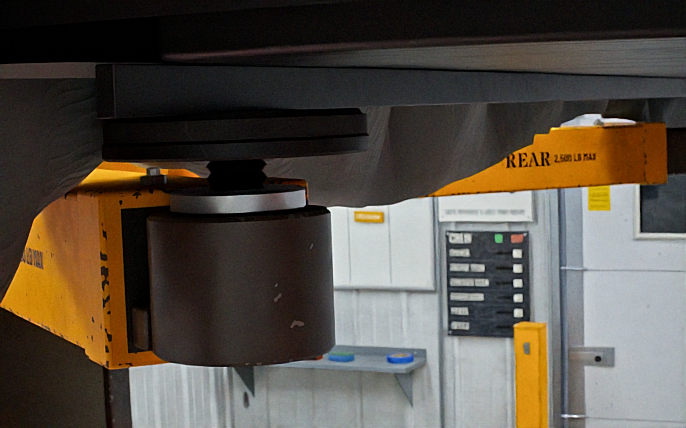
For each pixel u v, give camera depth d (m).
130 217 0.701
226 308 0.643
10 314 1.849
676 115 2.289
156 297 0.666
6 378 1.862
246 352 0.645
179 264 0.649
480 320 5.782
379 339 6.018
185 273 0.648
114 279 0.699
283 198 0.661
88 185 0.821
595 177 1.972
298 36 0.563
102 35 0.606
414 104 0.881
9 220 0.626
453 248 5.804
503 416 5.813
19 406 1.857
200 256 0.644
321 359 5.962
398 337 5.980
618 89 1.377
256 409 6.302
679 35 0.501
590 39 0.515
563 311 5.648
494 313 5.754
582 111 1.772
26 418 1.854
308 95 0.744
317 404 6.171
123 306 0.702
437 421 5.939
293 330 0.653
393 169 1.273
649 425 5.475
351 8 0.552
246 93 0.682
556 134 1.940
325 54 0.584
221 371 6.286
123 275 0.701
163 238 0.655
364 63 0.728
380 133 1.179
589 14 0.513
